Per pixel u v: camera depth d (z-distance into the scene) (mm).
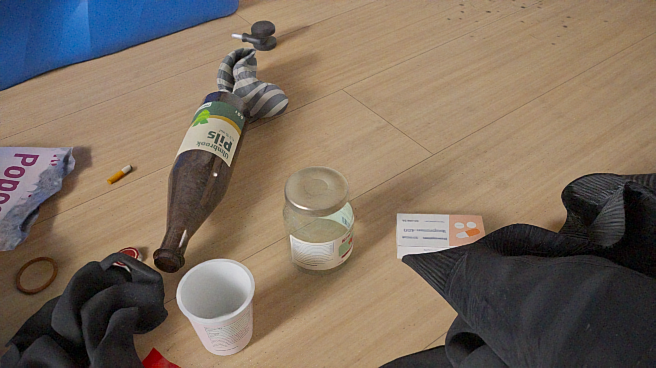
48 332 530
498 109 784
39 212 643
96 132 769
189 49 930
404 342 519
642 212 605
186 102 817
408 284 568
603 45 905
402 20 986
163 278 581
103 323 507
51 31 852
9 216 641
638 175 586
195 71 879
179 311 551
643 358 346
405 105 797
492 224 625
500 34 940
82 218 648
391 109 791
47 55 861
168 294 566
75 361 507
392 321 536
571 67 859
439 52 902
